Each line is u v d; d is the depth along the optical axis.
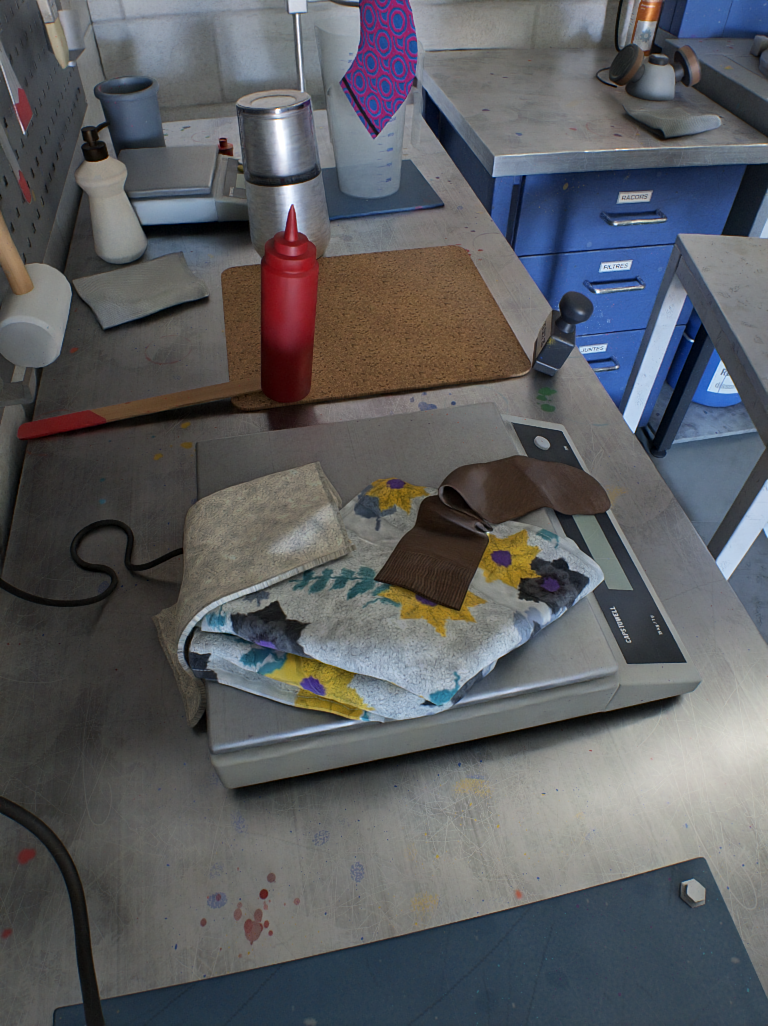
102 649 0.541
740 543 0.832
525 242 1.380
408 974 0.389
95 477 0.665
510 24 1.626
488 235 0.996
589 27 1.665
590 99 1.411
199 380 0.765
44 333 0.578
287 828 0.454
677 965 0.392
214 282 0.901
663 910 0.412
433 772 0.481
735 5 1.562
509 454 0.583
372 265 0.925
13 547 0.606
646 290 1.538
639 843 0.450
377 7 0.777
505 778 0.479
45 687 0.518
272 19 1.515
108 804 0.461
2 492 0.669
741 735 0.500
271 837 0.450
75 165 1.152
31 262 0.787
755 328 0.827
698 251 0.952
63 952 0.401
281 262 0.607
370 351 0.796
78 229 1.000
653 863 0.441
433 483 0.560
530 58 1.599
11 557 0.599
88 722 0.500
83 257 0.945
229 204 0.973
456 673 0.391
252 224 0.885
